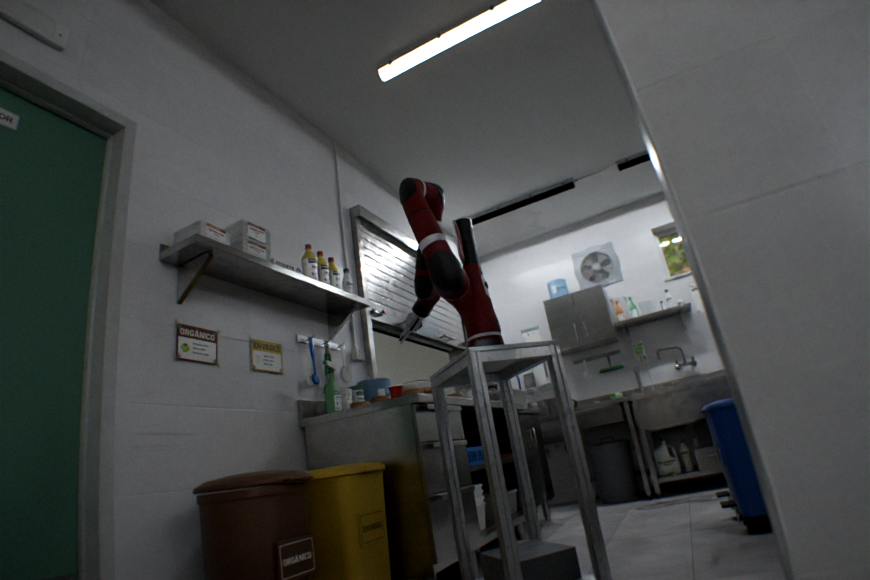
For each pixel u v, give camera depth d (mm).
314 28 2538
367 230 3463
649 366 4716
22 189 1561
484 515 2651
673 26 991
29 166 1602
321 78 2882
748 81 895
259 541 1428
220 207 2283
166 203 1999
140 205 1878
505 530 1408
